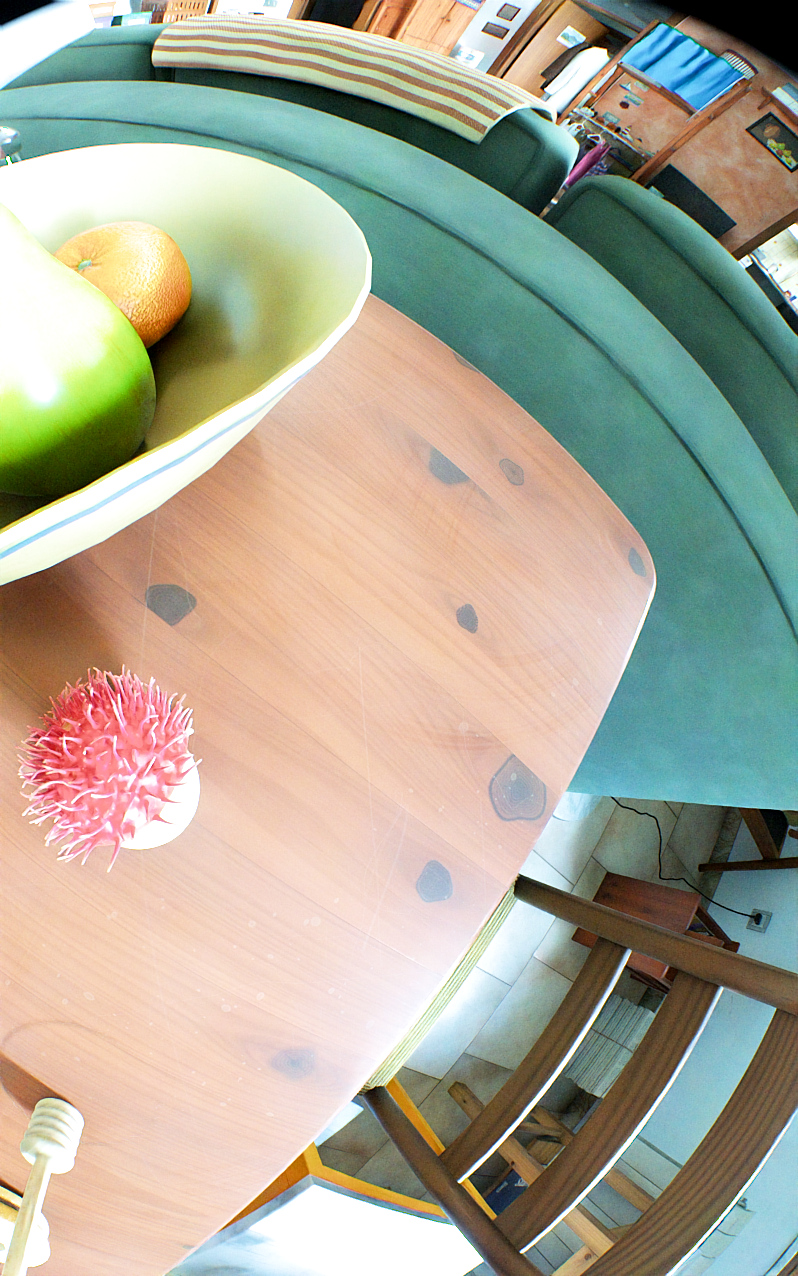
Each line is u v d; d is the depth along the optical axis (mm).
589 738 189
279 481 147
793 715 283
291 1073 142
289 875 145
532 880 516
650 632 343
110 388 80
